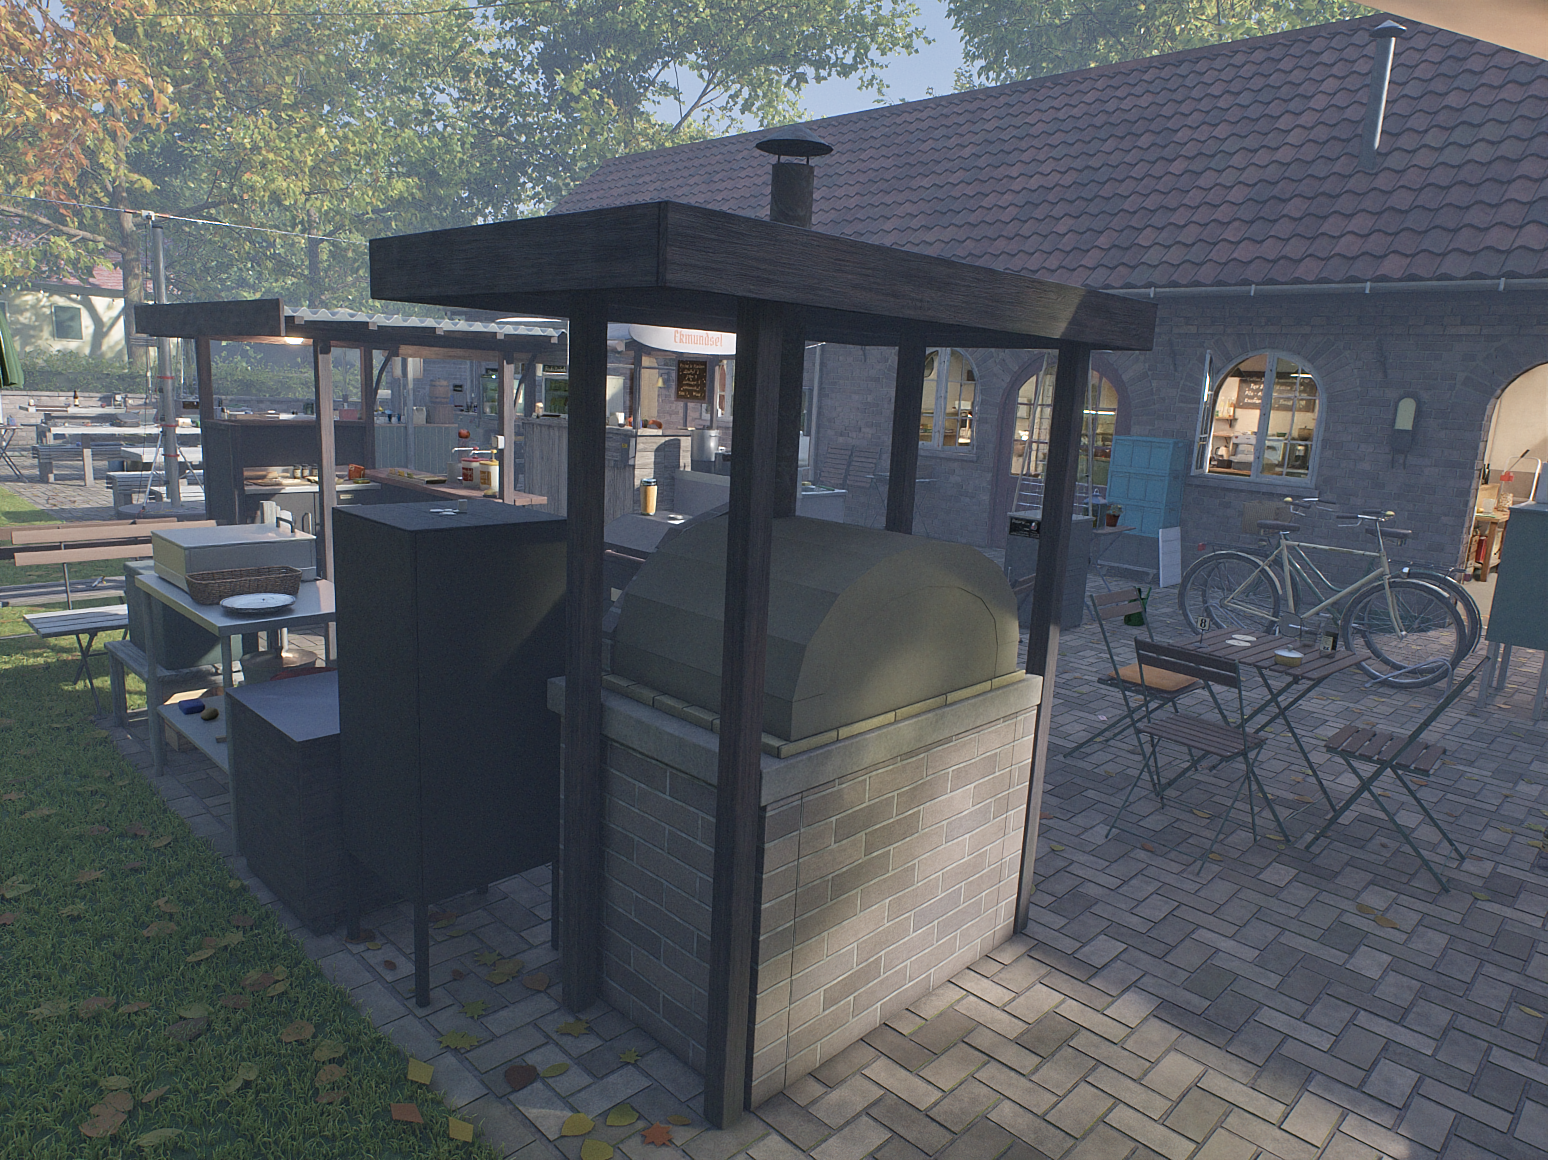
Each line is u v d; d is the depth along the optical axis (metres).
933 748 2.758
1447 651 7.642
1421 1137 2.490
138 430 12.717
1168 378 9.858
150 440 13.153
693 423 14.809
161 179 36.798
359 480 7.004
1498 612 6.081
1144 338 3.071
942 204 12.479
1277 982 3.129
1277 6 24.966
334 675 3.568
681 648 2.624
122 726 4.753
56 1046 2.524
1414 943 3.404
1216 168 10.361
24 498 11.482
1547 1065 2.795
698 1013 2.558
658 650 2.681
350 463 7.443
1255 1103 2.580
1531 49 3.176
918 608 2.646
